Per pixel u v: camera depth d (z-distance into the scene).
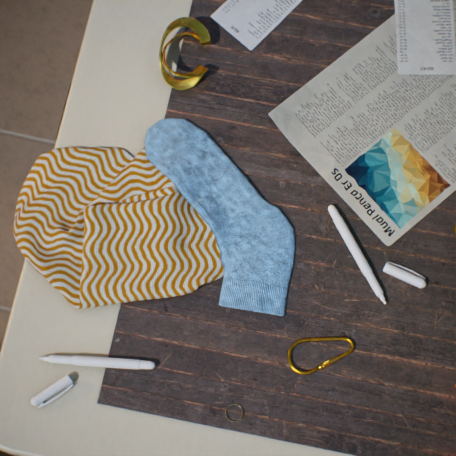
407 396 1.197
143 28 1.332
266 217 1.249
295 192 1.266
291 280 1.236
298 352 1.213
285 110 1.288
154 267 1.227
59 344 1.222
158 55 1.322
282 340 1.217
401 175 1.269
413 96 1.297
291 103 1.290
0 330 1.986
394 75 1.305
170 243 1.235
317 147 1.281
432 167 1.271
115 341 1.219
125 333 1.222
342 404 1.195
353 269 1.239
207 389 1.202
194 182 1.252
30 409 1.202
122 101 1.305
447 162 1.273
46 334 1.226
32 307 1.235
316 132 1.286
